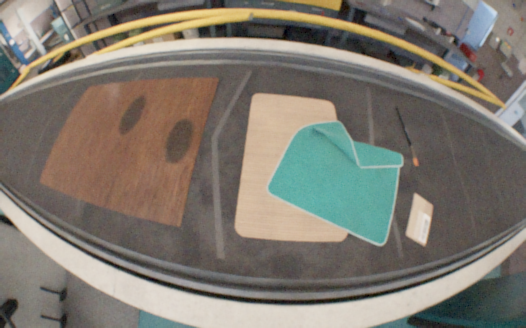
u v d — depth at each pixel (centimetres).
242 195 38.8
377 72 54.1
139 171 41.5
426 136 46.4
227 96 52.4
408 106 52.3
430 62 193.7
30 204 37.5
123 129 47.5
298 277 31.3
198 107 50.2
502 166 39.3
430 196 37.1
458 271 22.1
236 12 57.6
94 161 42.8
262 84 54.6
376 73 54.3
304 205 37.5
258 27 187.0
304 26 157.6
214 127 47.3
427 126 48.4
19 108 62.1
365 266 31.2
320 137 45.1
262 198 38.5
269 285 32.5
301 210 37.0
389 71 53.8
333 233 34.7
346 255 32.7
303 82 55.3
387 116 49.6
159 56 58.9
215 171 41.8
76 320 53.8
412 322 32.6
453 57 248.6
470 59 111.4
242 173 41.1
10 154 45.3
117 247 35.0
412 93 63.3
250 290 27.6
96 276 25.3
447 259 29.8
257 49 57.1
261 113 48.8
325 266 32.0
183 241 34.7
